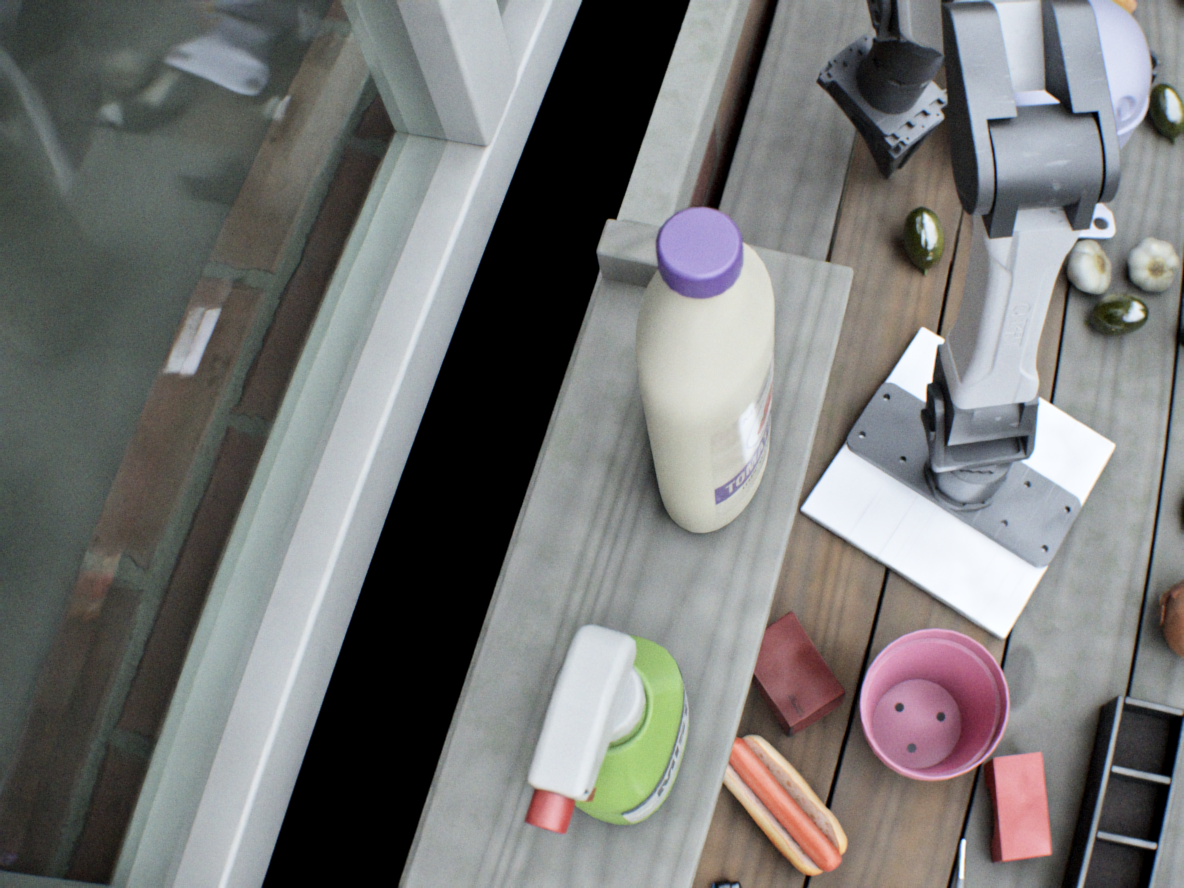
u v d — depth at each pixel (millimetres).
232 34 1614
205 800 677
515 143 858
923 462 1024
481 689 686
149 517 812
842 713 977
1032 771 901
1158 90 1104
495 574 770
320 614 718
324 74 931
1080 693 956
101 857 731
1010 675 970
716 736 662
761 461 675
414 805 724
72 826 740
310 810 729
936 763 949
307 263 868
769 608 686
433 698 746
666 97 884
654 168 862
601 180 864
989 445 951
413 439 804
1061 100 688
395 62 746
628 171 864
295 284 863
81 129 1590
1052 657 970
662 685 555
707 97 883
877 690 944
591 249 844
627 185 860
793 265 758
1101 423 1036
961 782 944
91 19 1668
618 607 694
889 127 1033
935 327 1087
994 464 948
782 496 706
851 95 1036
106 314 1472
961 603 987
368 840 719
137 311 1467
